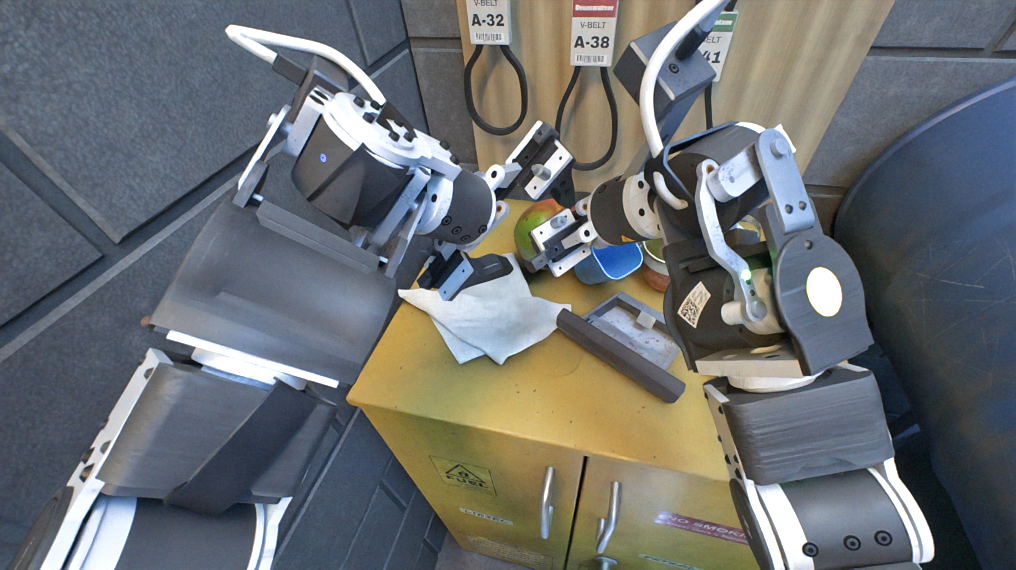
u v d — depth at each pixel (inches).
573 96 24.86
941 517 33.28
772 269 9.08
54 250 10.52
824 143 23.83
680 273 11.07
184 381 6.26
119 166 11.59
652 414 18.39
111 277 11.82
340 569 26.59
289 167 17.56
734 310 8.67
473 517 32.60
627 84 9.39
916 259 18.36
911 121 22.03
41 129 9.94
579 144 27.01
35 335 10.40
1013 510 12.92
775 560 8.81
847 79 21.03
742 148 9.06
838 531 8.57
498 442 19.50
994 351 14.42
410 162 8.89
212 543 7.01
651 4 20.67
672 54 8.98
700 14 7.71
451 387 19.83
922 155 20.16
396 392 19.78
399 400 19.47
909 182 20.20
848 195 24.21
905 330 18.60
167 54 12.37
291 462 7.55
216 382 6.56
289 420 7.34
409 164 8.92
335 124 7.98
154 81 12.14
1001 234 15.62
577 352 20.90
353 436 25.63
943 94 20.86
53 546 5.67
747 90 22.44
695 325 10.26
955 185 18.04
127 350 12.49
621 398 19.00
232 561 7.12
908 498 8.43
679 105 9.28
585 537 28.80
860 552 8.48
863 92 21.59
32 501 10.83
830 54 20.44
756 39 20.70
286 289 7.45
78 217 11.04
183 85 12.93
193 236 13.95
